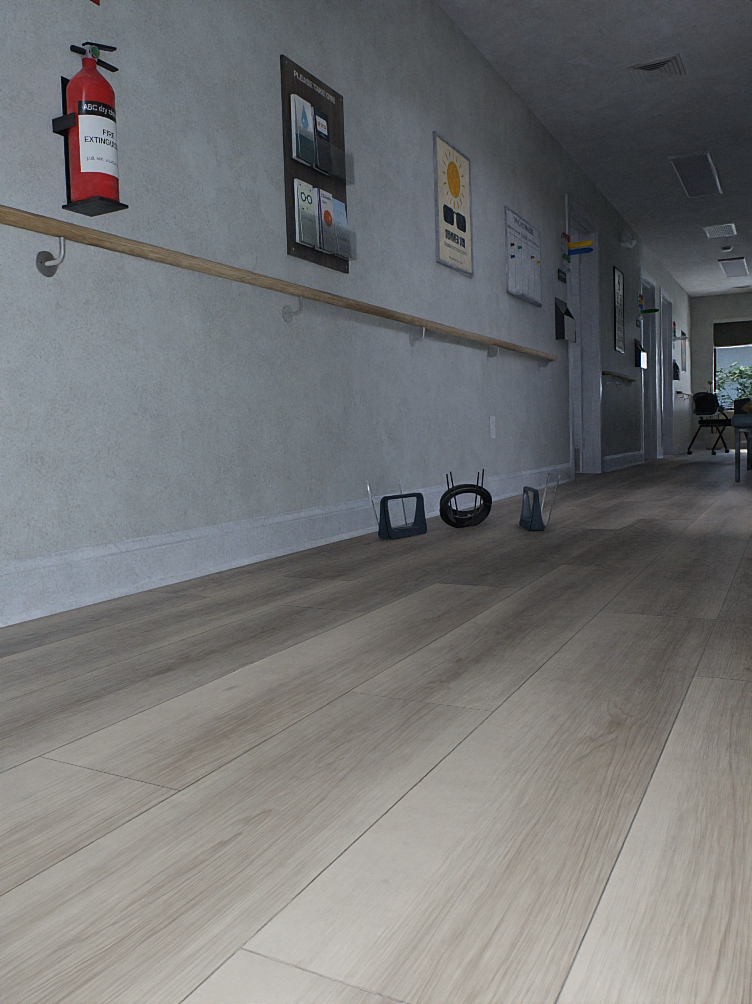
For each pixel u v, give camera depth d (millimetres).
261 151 2555
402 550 2651
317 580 2143
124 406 2045
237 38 2438
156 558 2131
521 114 4946
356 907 641
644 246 8915
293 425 2731
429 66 3711
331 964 571
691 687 1156
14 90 1742
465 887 664
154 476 2143
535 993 533
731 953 564
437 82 3794
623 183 6715
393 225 3390
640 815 778
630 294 8167
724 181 6718
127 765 942
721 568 2113
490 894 653
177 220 2213
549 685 1191
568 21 3997
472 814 794
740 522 3096
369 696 1169
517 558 2402
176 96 2202
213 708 1138
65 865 718
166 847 747
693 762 896
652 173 6465
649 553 2409
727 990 527
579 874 677
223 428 2400
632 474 6571
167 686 1248
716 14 3951
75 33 1888
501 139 4613
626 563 2245
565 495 4669
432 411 3761
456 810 803
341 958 577
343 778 889
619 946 579
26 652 1480
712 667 1248
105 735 1043
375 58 3237
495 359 4534
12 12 1732
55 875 701
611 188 6848
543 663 1305
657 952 570
